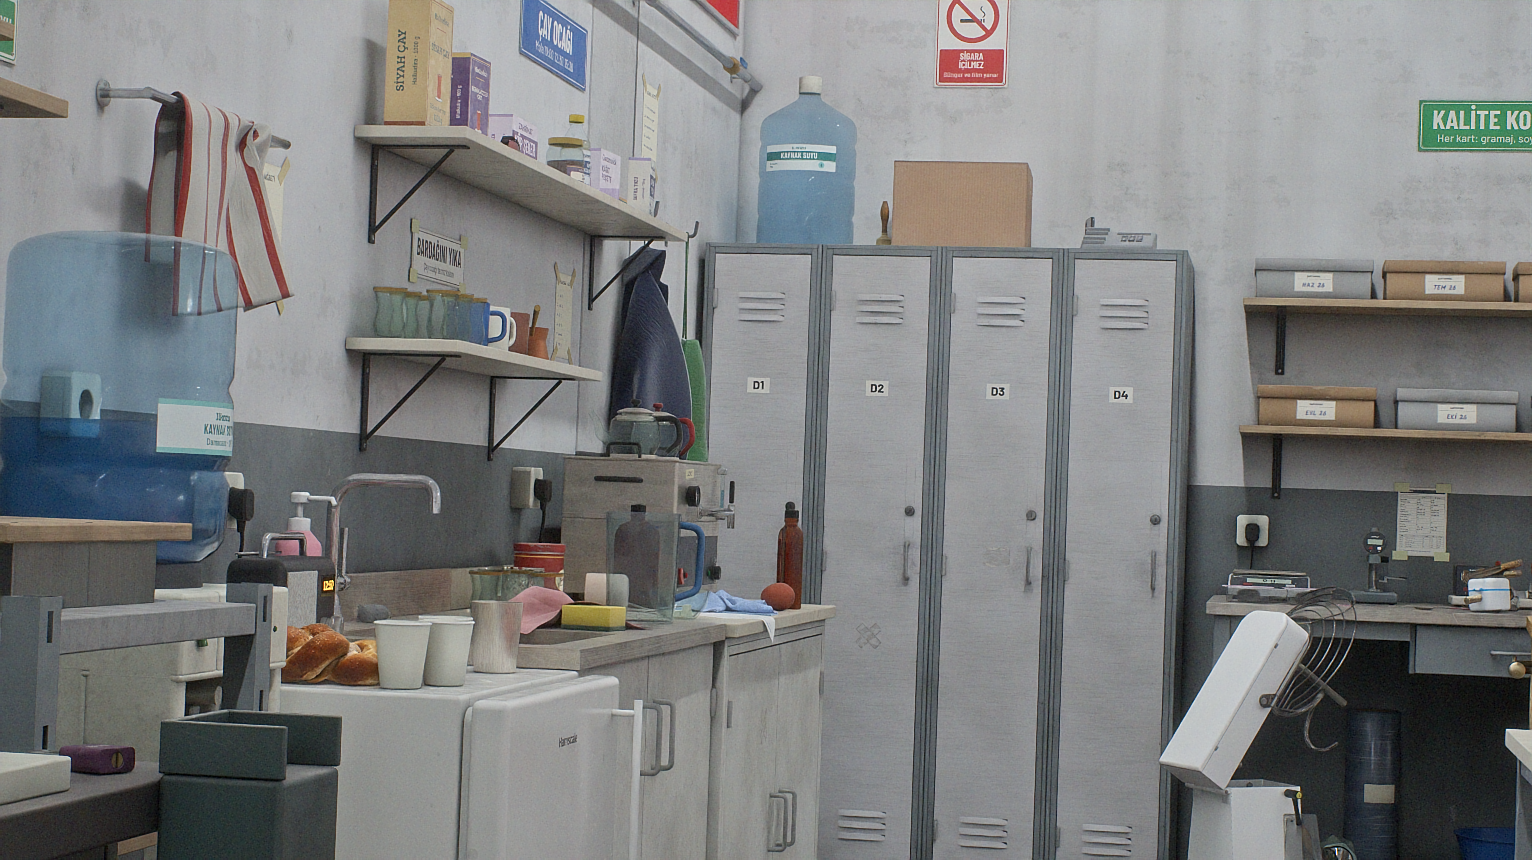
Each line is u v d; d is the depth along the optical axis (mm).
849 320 6762
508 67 5160
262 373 3969
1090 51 7146
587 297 5790
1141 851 6563
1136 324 6611
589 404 5834
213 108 3560
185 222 3468
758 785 5086
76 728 2878
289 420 4082
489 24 5030
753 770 5033
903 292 6736
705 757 4694
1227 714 5537
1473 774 6874
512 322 4838
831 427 6761
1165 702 6563
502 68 5121
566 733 3439
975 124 7202
